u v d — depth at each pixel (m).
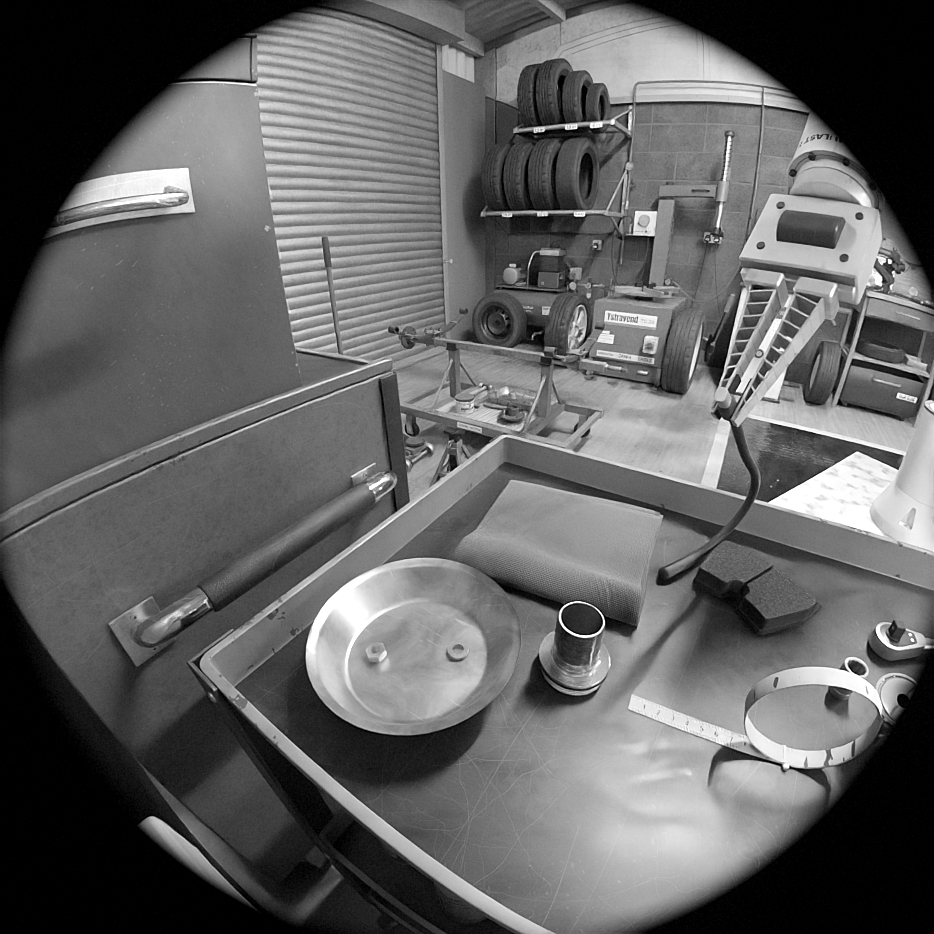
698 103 2.987
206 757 0.454
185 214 0.320
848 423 2.751
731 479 2.114
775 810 0.211
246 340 0.403
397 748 0.259
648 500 0.495
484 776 0.244
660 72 3.016
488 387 2.696
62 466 0.292
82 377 0.291
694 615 0.349
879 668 0.285
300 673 0.306
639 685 0.295
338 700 0.253
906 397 2.699
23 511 0.259
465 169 3.930
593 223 3.888
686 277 3.658
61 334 0.269
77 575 0.304
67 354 0.277
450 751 0.258
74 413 0.292
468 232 4.249
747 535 0.440
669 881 0.187
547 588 0.364
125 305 0.304
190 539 0.387
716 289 3.502
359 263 3.166
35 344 0.254
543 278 4.049
